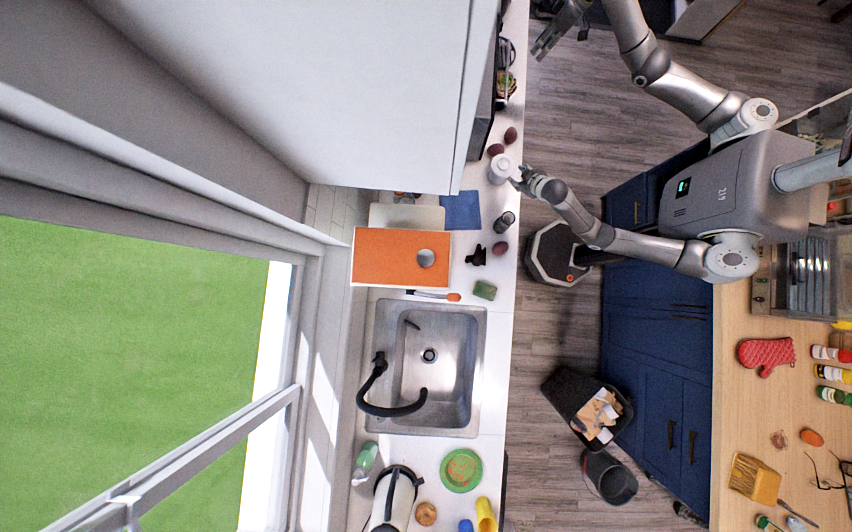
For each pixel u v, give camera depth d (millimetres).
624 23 613
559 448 1822
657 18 2149
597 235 772
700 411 1082
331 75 217
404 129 288
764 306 967
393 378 935
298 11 165
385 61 200
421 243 529
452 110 251
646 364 1403
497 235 988
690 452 1073
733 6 1878
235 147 305
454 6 155
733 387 992
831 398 960
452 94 229
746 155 582
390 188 472
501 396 941
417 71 207
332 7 161
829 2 2284
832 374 963
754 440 980
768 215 543
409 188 465
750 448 976
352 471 891
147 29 184
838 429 1003
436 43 181
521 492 1783
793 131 925
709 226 643
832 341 1019
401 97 238
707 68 2146
